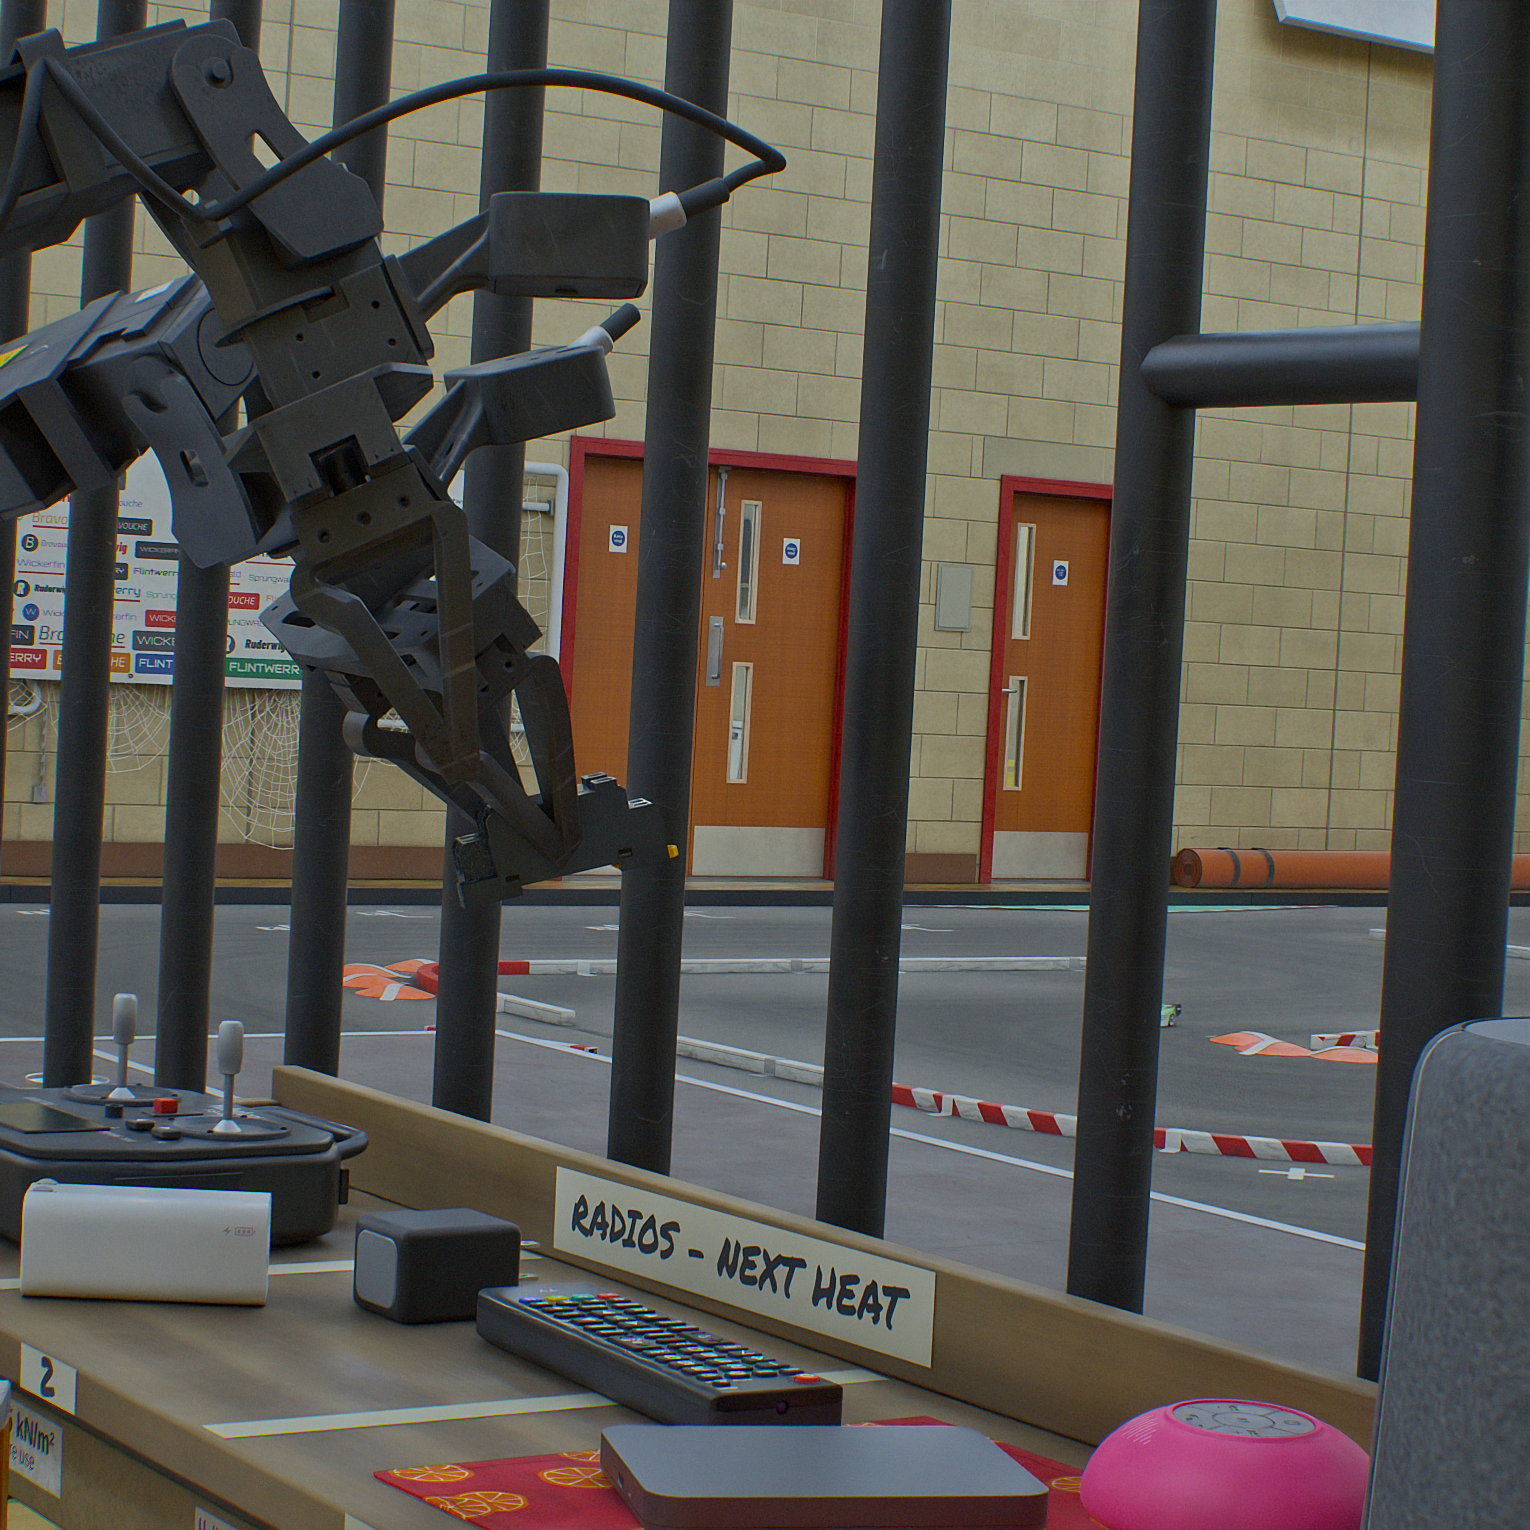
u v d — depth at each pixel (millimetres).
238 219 1001
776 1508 988
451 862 1578
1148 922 1193
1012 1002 12091
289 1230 1409
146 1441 1120
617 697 17152
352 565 1056
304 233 997
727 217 17151
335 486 971
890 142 1312
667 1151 1458
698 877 17571
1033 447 18317
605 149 16733
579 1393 1177
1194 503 18973
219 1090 3026
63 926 1959
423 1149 1519
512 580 1577
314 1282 1347
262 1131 1435
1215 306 18981
